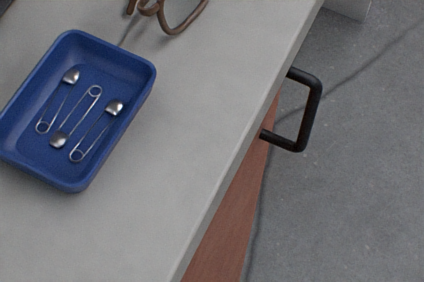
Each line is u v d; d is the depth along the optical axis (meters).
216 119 0.532
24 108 0.520
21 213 0.492
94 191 0.502
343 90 1.650
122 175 0.508
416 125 1.617
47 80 0.533
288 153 1.570
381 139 1.596
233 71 0.552
